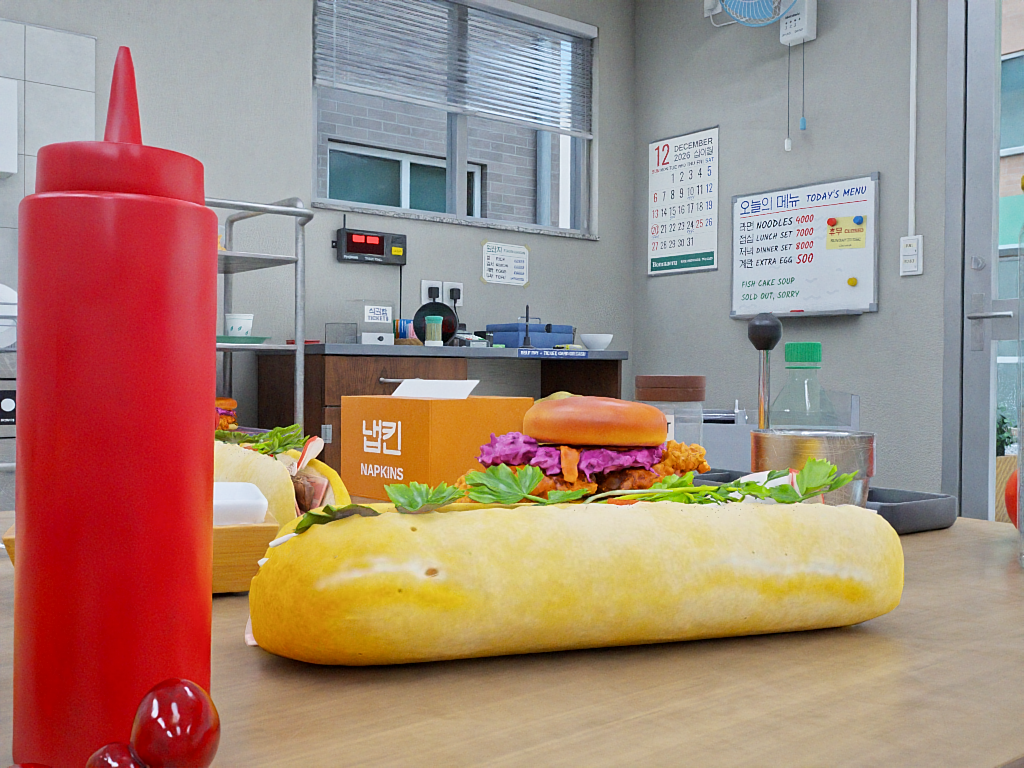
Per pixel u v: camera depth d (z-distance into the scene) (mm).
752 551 411
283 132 3345
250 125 3274
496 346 3515
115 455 272
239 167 3253
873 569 434
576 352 3492
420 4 3702
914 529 712
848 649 414
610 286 4272
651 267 4259
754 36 3833
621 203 4305
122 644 273
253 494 525
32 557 274
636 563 390
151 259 276
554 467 680
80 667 271
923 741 311
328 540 368
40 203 273
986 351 3132
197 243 288
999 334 3100
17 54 2837
